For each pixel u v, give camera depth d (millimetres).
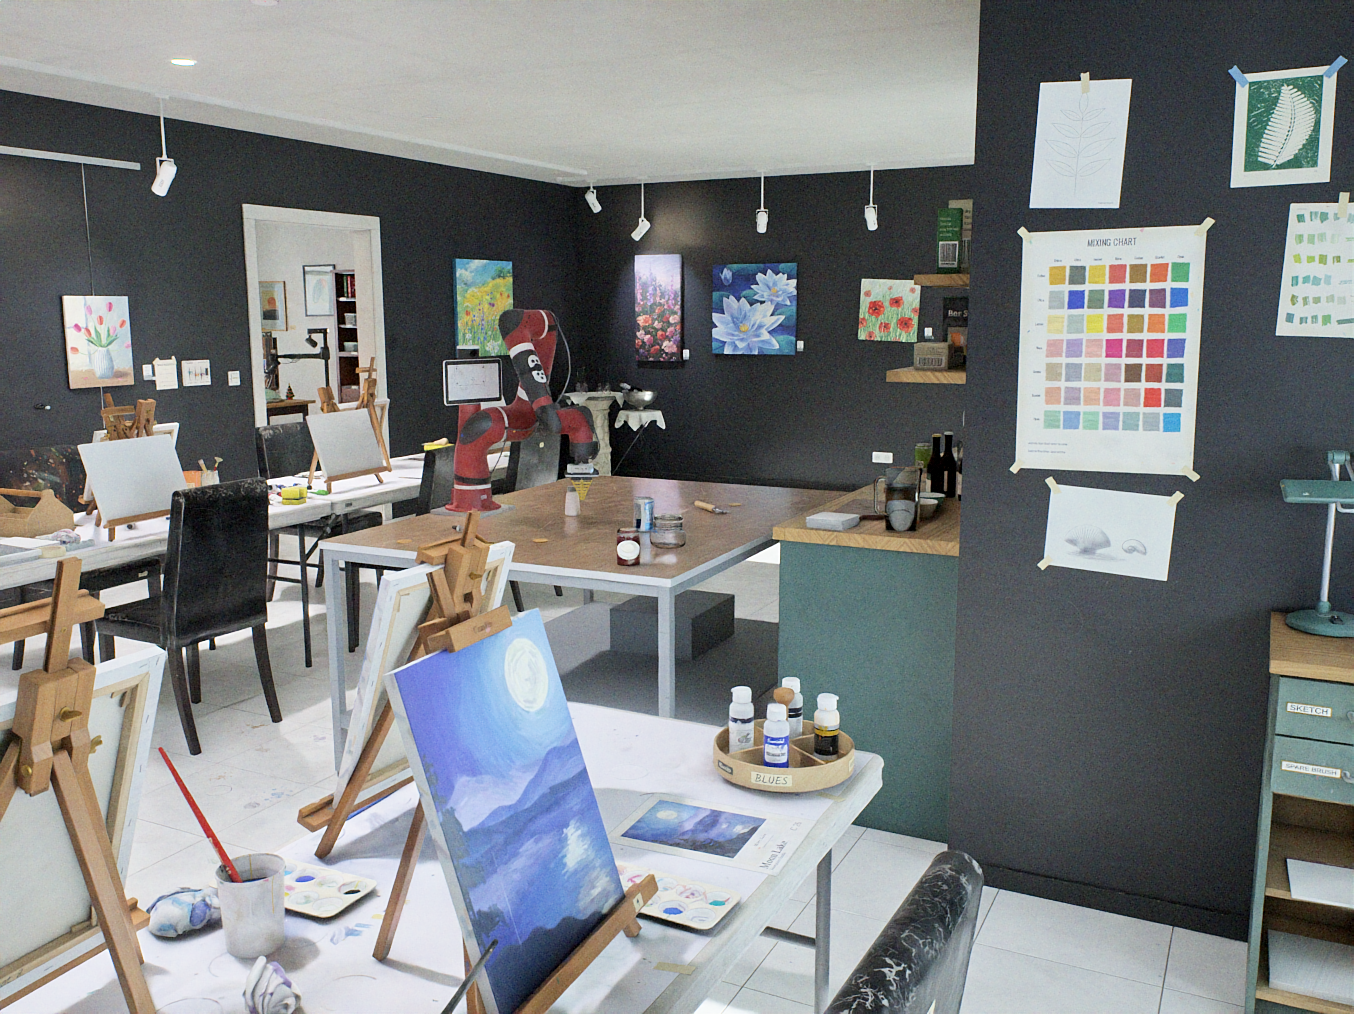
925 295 9668
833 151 8552
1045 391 2996
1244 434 2804
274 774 4062
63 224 6396
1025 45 2894
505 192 9989
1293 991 2579
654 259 10695
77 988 1479
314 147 7998
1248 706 2891
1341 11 2589
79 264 6499
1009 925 3053
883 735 3555
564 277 10910
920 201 9571
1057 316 2955
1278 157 2685
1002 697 3168
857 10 4497
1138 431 2909
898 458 9980
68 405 6502
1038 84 2894
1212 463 2845
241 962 1538
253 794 3895
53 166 6320
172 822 3684
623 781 2122
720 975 1587
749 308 10347
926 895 1251
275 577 5282
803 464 10380
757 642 4824
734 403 10593
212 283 7318
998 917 3093
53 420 6429
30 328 6271
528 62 5424
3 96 6047
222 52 5191
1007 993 2750
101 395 6671
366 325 8683
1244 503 2827
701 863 1807
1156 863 3049
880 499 4112
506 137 7796
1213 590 2887
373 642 1753
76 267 6484
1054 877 3173
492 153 8516
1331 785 2441
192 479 5349
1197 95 2741
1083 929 3032
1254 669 2872
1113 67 2813
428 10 4474
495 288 9896
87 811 1242
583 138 7854
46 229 6310
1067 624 3060
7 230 6118
